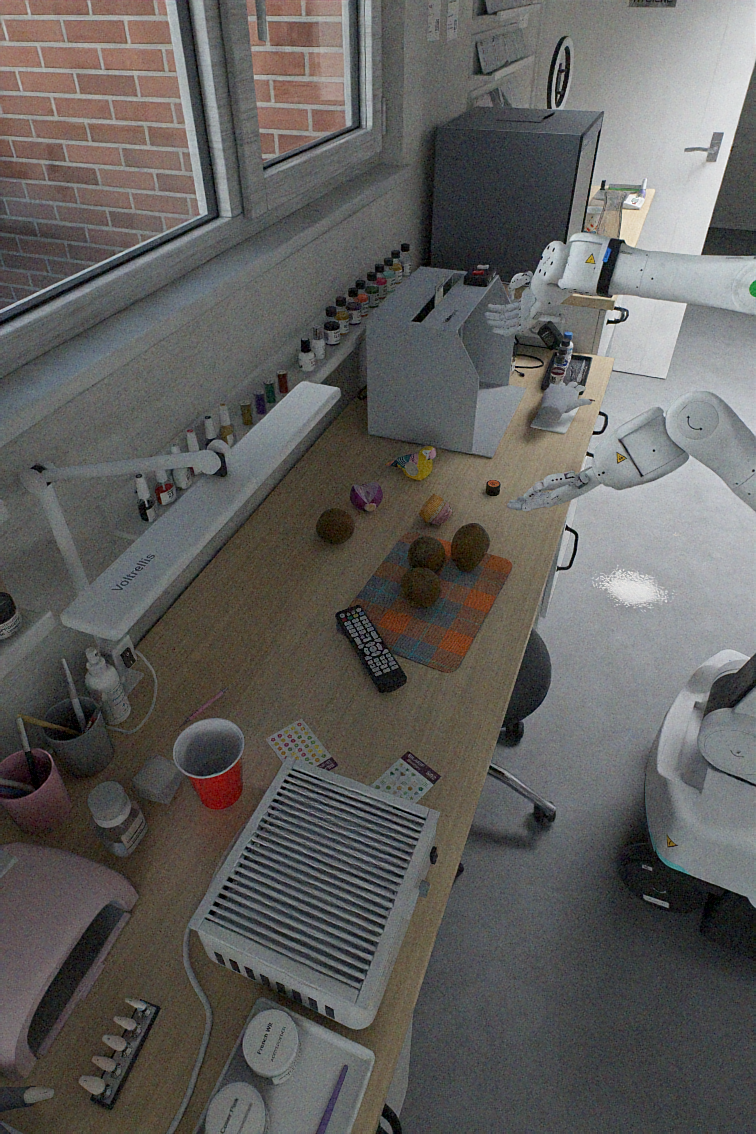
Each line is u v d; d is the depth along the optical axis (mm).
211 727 976
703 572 2483
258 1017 743
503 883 1653
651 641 2235
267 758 1044
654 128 3007
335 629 1245
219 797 952
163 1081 742
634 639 2242
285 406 883
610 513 2756
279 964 744
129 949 843
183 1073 747
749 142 5276
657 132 3011
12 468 895
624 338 3585
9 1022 711
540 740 1956
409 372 1604
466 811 974
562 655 2195
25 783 980
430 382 1599
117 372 1035
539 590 1315
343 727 1084
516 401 1865
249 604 1297
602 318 2047
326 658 1193
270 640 1227
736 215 5586
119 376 1041
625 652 2201
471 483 1589
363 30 1637
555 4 2891
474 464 1649
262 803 888
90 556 1075
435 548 1297
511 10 2188
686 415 1000
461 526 1468
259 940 764
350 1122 699
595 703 2051
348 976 753
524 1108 1328
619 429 1060
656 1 2757
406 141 1869
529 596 1303
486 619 1259
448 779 1013
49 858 838
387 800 889
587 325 2074
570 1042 1408
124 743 1068
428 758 1040
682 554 2560
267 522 1488
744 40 2723
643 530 2671
